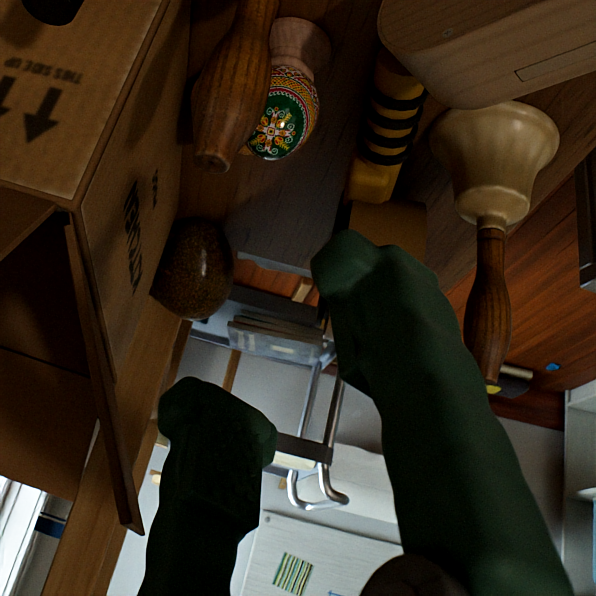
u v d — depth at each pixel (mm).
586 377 2416
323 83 409
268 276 2433
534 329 2196
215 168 221
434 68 269
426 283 142
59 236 567
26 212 240
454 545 80
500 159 364
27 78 290
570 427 2471
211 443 164
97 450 556
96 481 540
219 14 389
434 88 285
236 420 176
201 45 415
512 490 88
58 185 258
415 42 271
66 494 495
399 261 146
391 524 2314
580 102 354
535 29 234
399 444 103
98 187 278
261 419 180
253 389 2624
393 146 375
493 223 357
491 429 101
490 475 88
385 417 112
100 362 236
